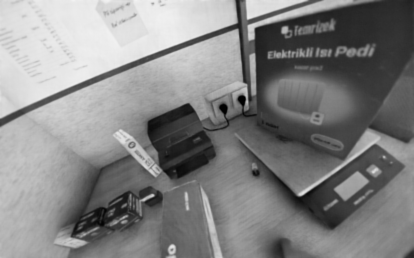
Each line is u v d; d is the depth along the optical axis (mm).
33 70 381
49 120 465
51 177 423
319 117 280
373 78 183
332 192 264
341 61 203
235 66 637
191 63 554
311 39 219
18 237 284
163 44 482
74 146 548
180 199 283
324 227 251
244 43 545
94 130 546
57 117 471
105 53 432
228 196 360
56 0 330
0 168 309
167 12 437
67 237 323
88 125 527
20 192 328
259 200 329
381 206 245
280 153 352
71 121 496
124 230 364
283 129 380
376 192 250
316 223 260
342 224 246
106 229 351
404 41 144
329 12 183
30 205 336
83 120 511
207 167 459
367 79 189
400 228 212
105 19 388
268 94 356
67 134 513
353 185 264
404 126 287
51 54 380
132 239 339
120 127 582
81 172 547
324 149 309
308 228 258
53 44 371
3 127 351
